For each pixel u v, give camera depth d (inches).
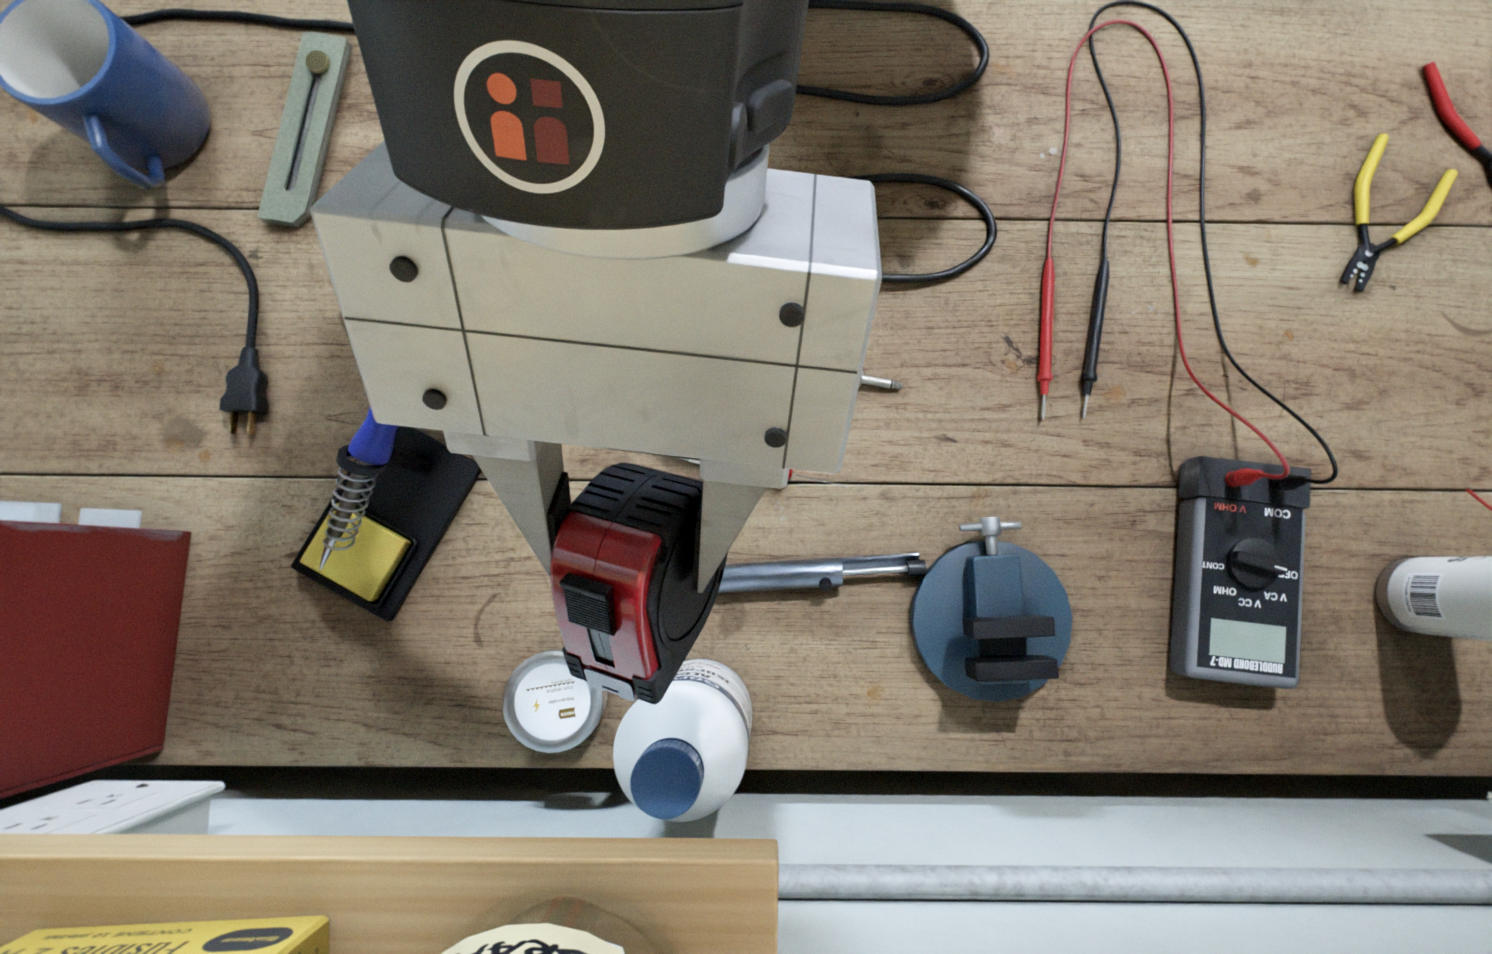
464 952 5.59
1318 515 22.65
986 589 21.03
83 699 19.11
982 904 15.66
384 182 7.46
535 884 6.83
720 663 21.82
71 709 18.80
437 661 22.06
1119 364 23.11
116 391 22.85
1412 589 21.03
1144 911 15.41
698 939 6.79
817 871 15.69
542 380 8.15
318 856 6.87
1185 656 21.23
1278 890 15.59
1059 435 22.87
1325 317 23.30
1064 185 23.69
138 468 22.61
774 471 9.33
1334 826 20.67
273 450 22.69
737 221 7.22
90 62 22.41
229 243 23.09
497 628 22.17
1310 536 22.59
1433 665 22.21
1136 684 22.10
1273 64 24.16
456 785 23.70
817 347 7.71
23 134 23.67
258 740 21.80
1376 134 23.93
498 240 7.12
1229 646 21.05
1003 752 21.88
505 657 22.08
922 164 23.74
